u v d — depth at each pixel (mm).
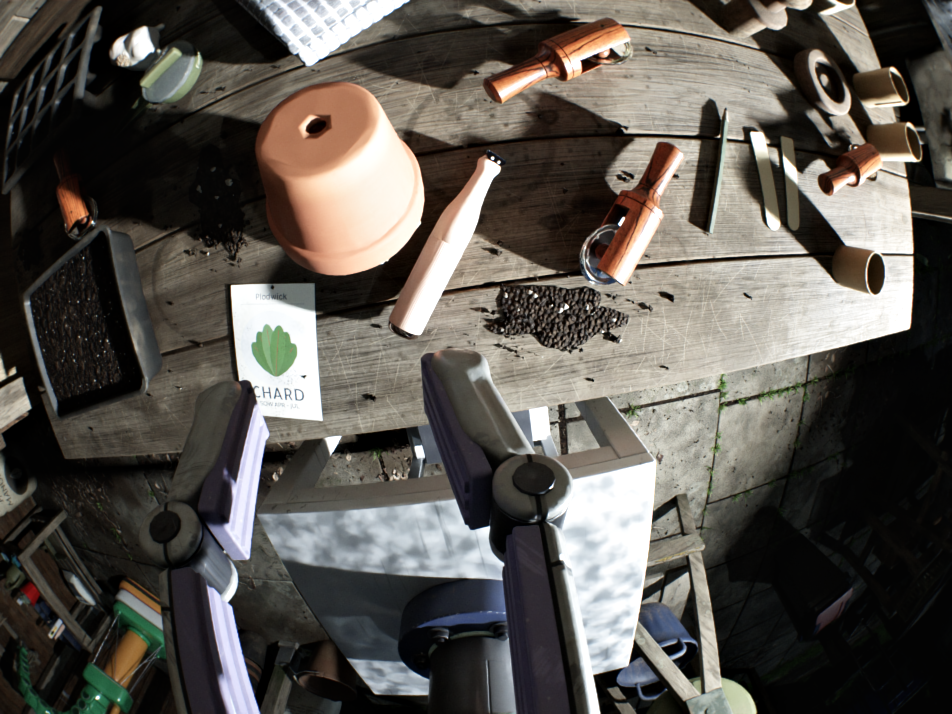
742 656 1924
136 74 241
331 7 200
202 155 284
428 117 290
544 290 334
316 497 374
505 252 326
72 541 1537
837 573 1153
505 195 312
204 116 274
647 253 327
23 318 320
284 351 345
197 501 54
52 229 287
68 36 156
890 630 1634
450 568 372
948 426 1423
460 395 75
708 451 1317
